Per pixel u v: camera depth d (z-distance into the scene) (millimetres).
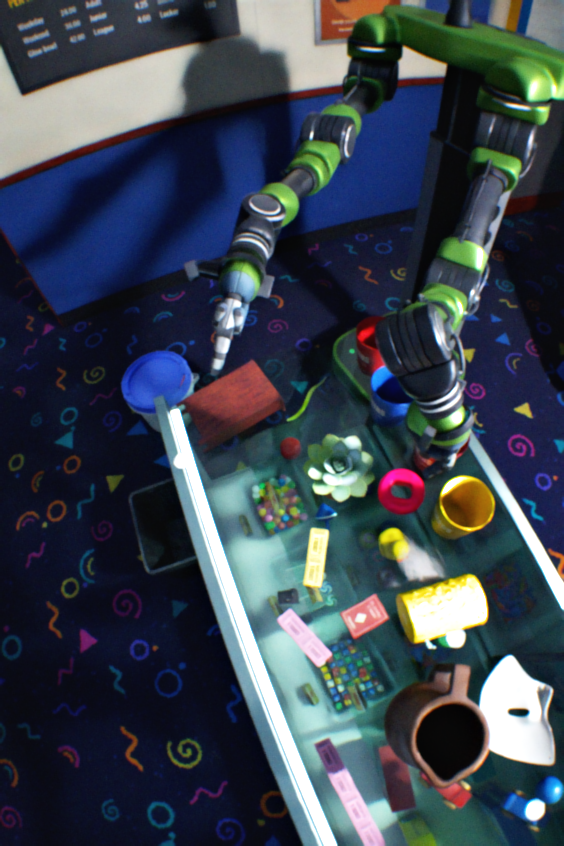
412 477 761
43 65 1209
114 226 1961
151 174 1807
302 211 2308
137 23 1214
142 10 1177
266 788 1218
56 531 1731
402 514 746
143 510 1537
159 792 1216
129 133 1588
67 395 2091
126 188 1817
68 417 2022
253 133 1808
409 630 614
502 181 705
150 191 1880
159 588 1596
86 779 1234
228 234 2271
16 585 1616
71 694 1396
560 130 2106
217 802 1197
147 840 1125
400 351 467
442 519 660
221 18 1301
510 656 589
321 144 724
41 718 1346
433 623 587
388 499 743
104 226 1938
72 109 1411
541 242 2490
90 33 1180
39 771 1241
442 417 514
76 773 1244
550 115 1992
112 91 1416
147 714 1360
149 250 2165
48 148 1505
